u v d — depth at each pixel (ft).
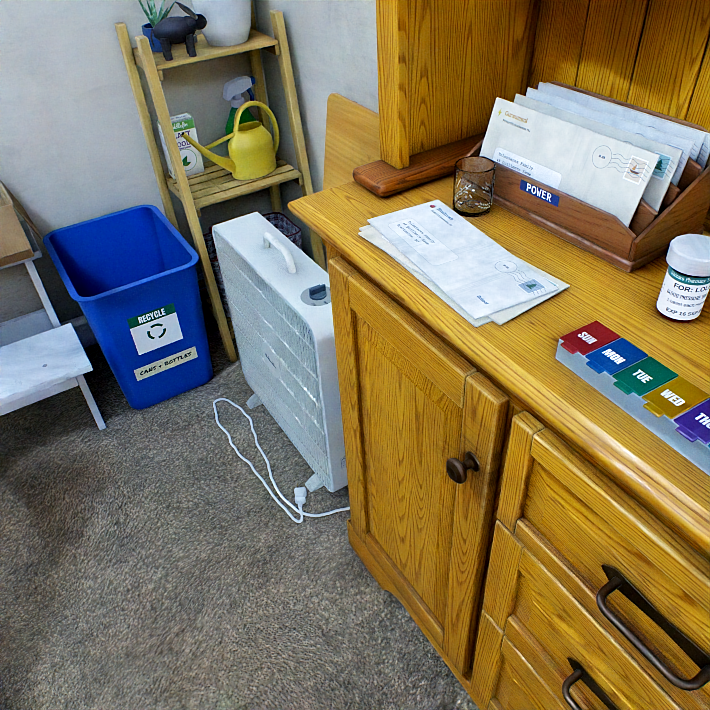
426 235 2.524
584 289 2.234
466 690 3.625
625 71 2.672
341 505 4.860
